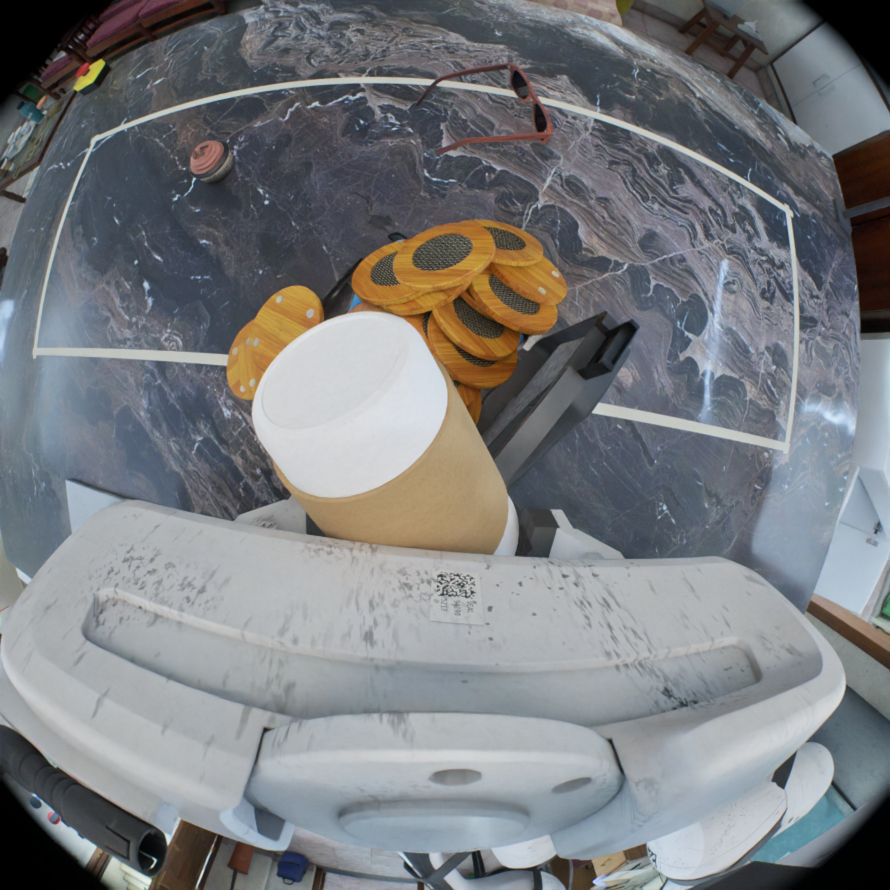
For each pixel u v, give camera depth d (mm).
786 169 414
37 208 361
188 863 1107
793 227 432
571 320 448
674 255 439
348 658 61
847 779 305
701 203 428
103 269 404
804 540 512
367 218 422
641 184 423
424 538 100
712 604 81
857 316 458
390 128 403
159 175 388
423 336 361
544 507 477
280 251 422
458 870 1875
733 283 446
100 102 332
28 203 353
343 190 415
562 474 472
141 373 433
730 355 460
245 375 404
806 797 134
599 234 433
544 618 76
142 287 415
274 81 376
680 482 481
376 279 367
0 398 414
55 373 421
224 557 77
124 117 354
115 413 438
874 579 659
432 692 58
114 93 334
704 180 422
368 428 74
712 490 485
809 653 52
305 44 365
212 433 449
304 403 81
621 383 460
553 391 221
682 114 403
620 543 489
